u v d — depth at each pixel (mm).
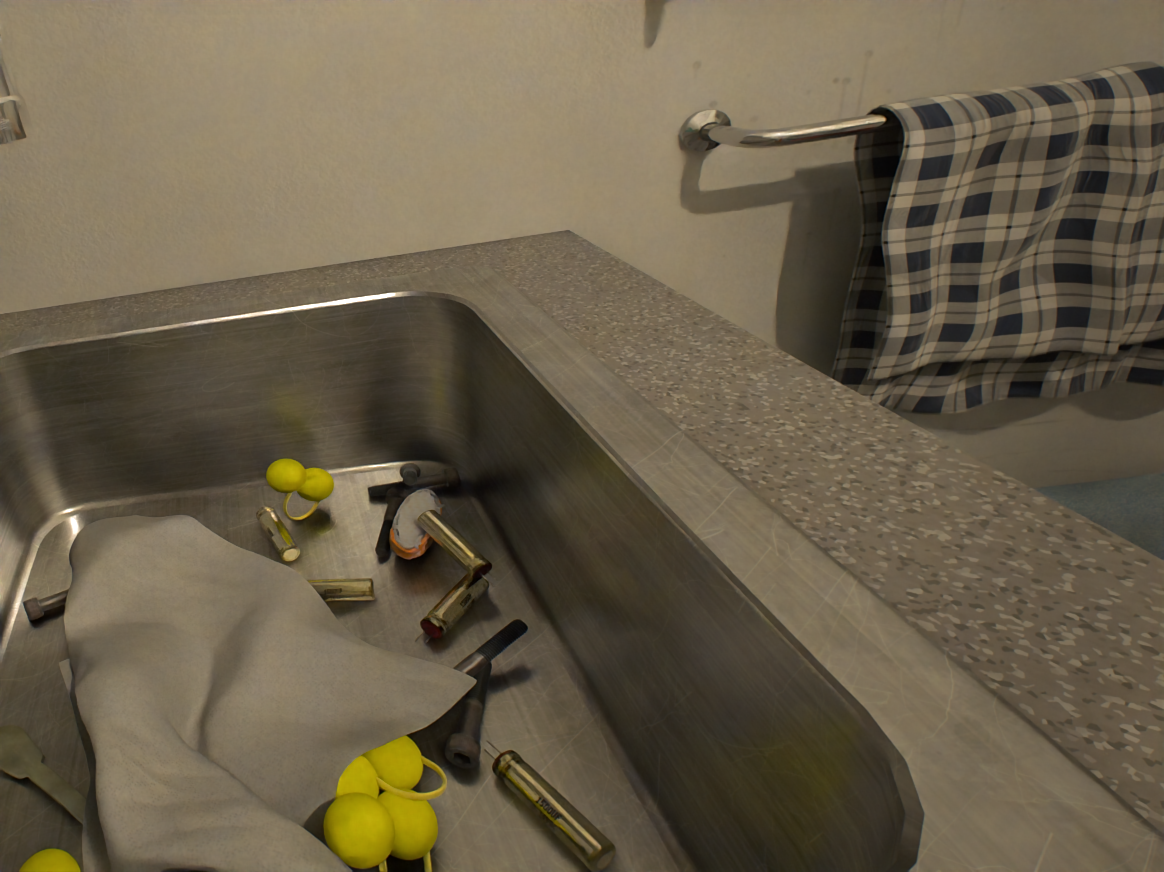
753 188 655
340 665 432
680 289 697
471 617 473
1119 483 726
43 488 634
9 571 563
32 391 613
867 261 636
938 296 613
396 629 474
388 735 375
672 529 307
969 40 603
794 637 247
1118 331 609
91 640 471
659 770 346
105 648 448
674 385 403
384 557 537
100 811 337
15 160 634
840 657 237
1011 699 220
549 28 594
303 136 629
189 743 410
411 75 609
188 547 546
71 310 673
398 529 522
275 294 619
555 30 595
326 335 597
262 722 402
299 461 640
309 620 464
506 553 519
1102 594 248
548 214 663
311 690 423
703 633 294
